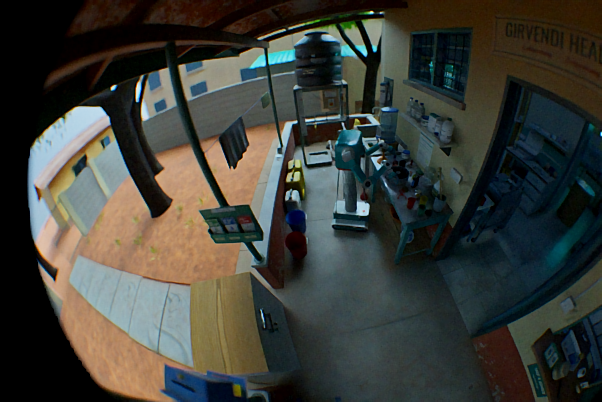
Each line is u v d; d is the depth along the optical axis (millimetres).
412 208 1725
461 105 1269
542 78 551
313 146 4456
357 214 2407
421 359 1180
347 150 1703
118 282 1142
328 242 2348
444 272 1924
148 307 1140
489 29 763
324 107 3145
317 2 1345
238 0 698
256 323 899
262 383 943
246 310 960
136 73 492
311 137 4522
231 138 1253
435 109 1714
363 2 1612
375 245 2301
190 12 504
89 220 1614
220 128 5657
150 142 4850
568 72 363
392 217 2357
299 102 2988
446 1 998
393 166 2116
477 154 1259
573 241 1753
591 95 282
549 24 328
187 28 493
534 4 341
